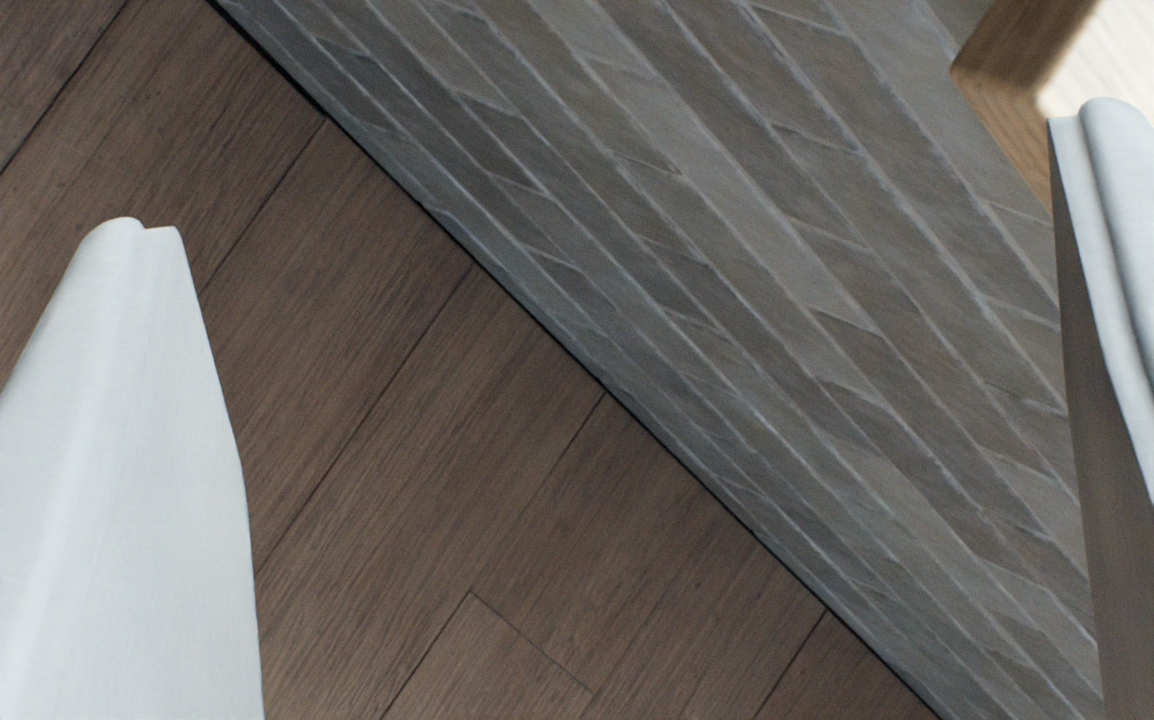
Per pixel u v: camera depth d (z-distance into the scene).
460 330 1.751
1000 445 1.383
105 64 1.524
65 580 0.083
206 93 1.573
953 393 1.353
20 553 0.083
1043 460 1.365
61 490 0.085
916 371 1.359
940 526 1.619
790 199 1.238
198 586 0.095
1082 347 0.092
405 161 1.620
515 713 1.885
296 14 1.472
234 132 1.594
